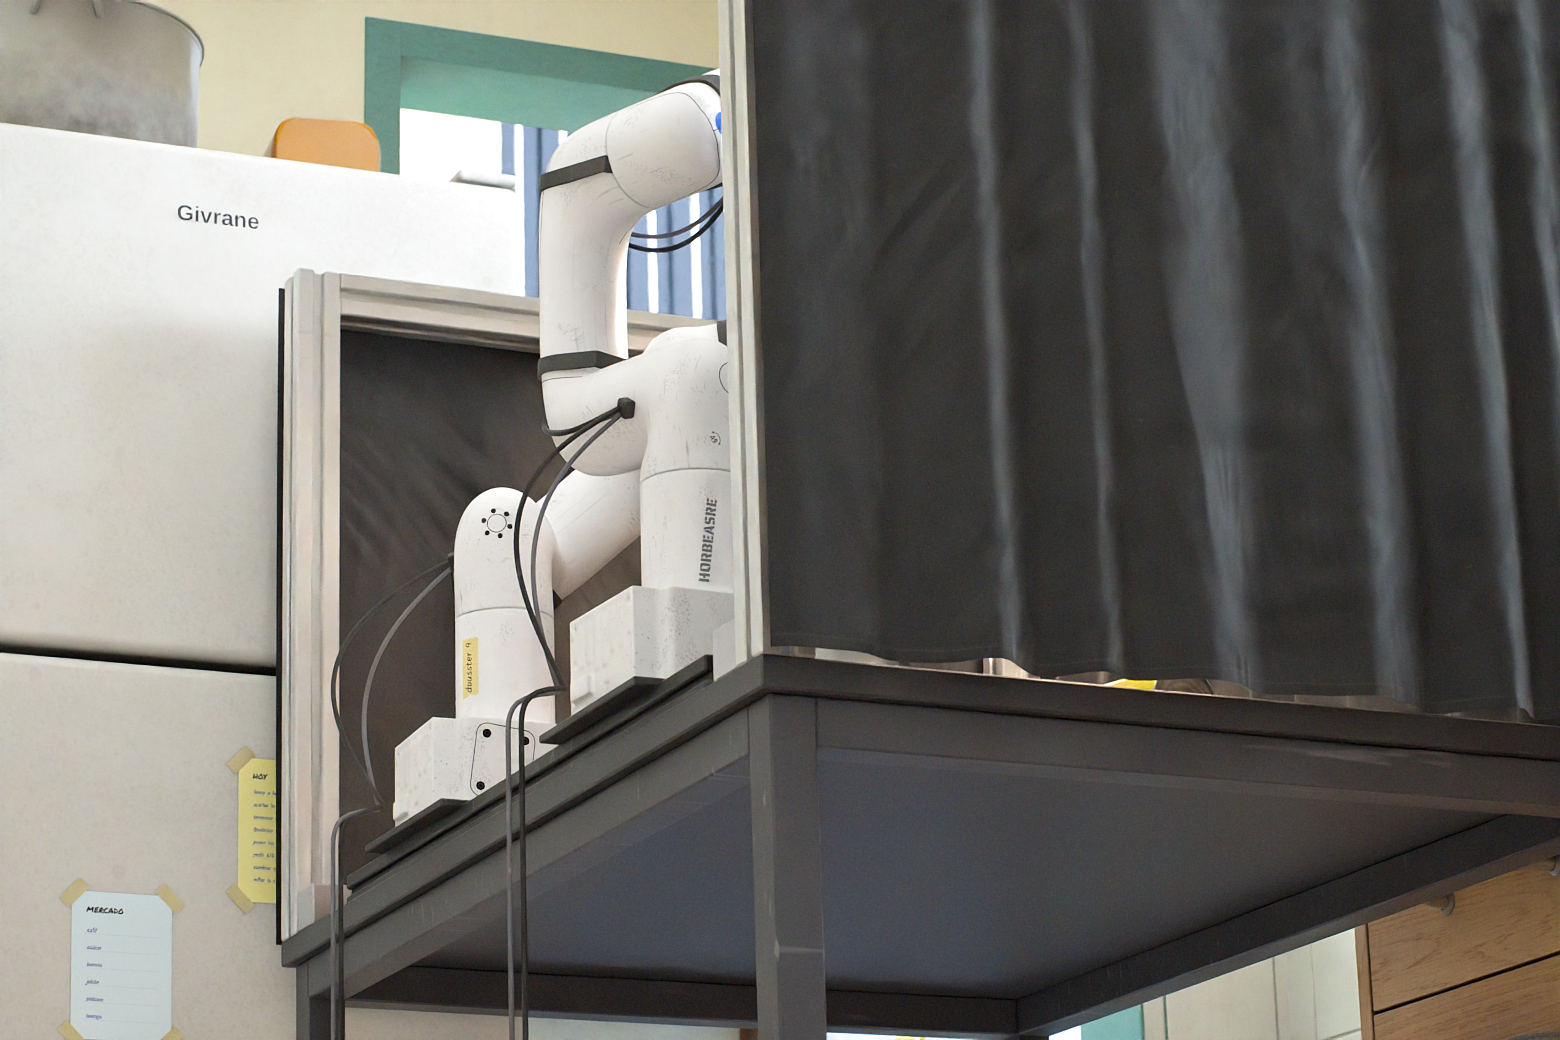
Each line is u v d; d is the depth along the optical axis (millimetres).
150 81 3827
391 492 3624
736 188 2693
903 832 2987
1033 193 2749
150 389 3613
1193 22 2839
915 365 2667
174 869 3496
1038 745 2654
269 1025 3492
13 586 3506
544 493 3673
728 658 2625
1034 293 2729
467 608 3228
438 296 3624
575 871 2926
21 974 3411
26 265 3596
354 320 3595
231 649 3576
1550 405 2877
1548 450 2866
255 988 3496
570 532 3366
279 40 4500
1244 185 2826
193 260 3666
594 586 3684
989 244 2702
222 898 3506
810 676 2585
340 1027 3110
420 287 3619
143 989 3452
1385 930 3461
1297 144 2845
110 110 3788
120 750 3506
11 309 3578
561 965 3448
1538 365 2885
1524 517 2853
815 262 2648
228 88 4457
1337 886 3196
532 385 3697
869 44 2725
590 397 2962
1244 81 2850
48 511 3540
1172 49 2817
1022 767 2657
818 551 2587
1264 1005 4678
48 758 3476
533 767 2955
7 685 3479
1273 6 2873
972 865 3107
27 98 3770
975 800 2894
